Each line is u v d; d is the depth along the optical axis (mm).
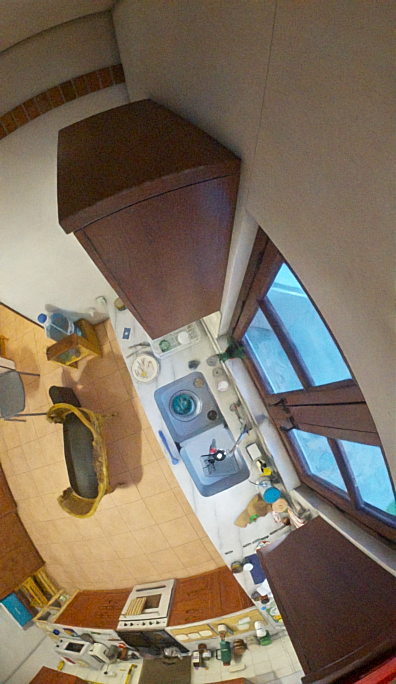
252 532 1150
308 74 106
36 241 1165
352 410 415
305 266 327
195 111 334
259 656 520
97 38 263
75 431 1761
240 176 357
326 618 208
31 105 421
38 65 259
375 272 201
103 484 1519
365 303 237
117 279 490
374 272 203
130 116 409
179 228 432
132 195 308
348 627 141
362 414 381
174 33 161
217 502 1226
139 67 366
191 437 1394
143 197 322
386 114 79
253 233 506
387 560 269
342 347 319
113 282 495
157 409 1407
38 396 2302
